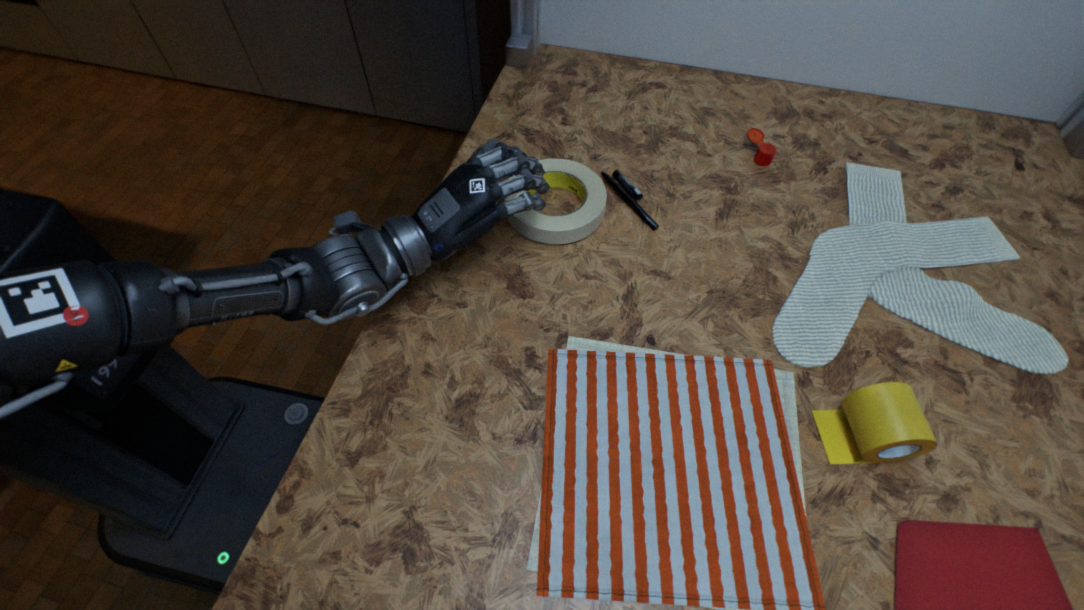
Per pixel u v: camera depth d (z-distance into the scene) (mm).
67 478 798
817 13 791
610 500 507
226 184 1901
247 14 1873
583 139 800
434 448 537
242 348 1530
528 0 849
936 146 791
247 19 1890
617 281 653
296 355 1517
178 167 1950
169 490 1006
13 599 1178
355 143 2023
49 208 537
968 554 481
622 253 678
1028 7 718
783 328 610
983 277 656
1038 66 769
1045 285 649
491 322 620
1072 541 488
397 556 482
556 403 562
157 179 1916
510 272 661
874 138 801
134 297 376
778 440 539
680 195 735
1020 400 566
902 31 780
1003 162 771
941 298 621
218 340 1545
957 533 491
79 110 2135
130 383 655
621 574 472
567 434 543
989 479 520
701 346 602
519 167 584
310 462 529
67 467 795
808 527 495
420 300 638
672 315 625
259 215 1818
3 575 1205
